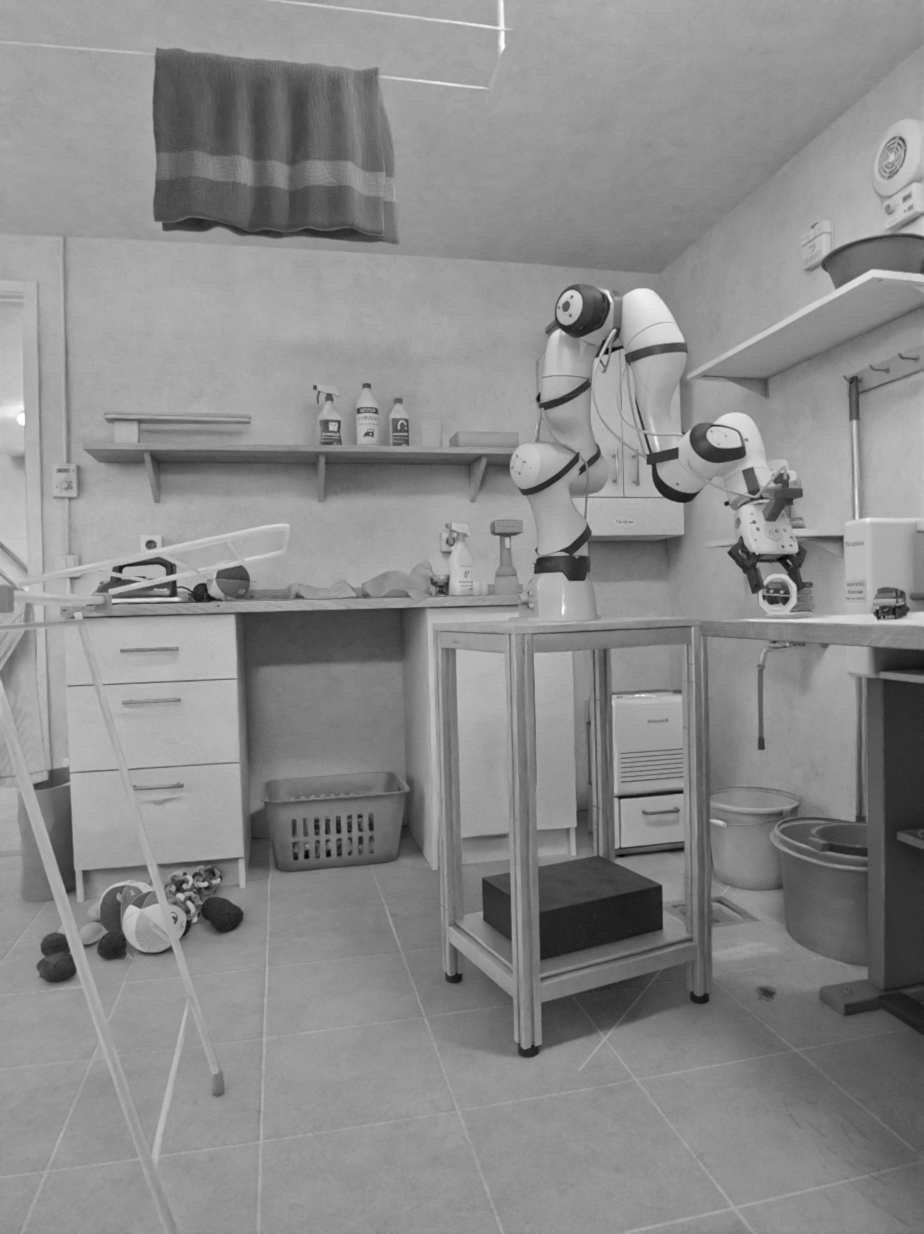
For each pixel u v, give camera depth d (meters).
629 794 2.715
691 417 3.182
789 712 2.618
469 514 3.226
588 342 1.675
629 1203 1.134
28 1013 1.726
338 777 2.986
